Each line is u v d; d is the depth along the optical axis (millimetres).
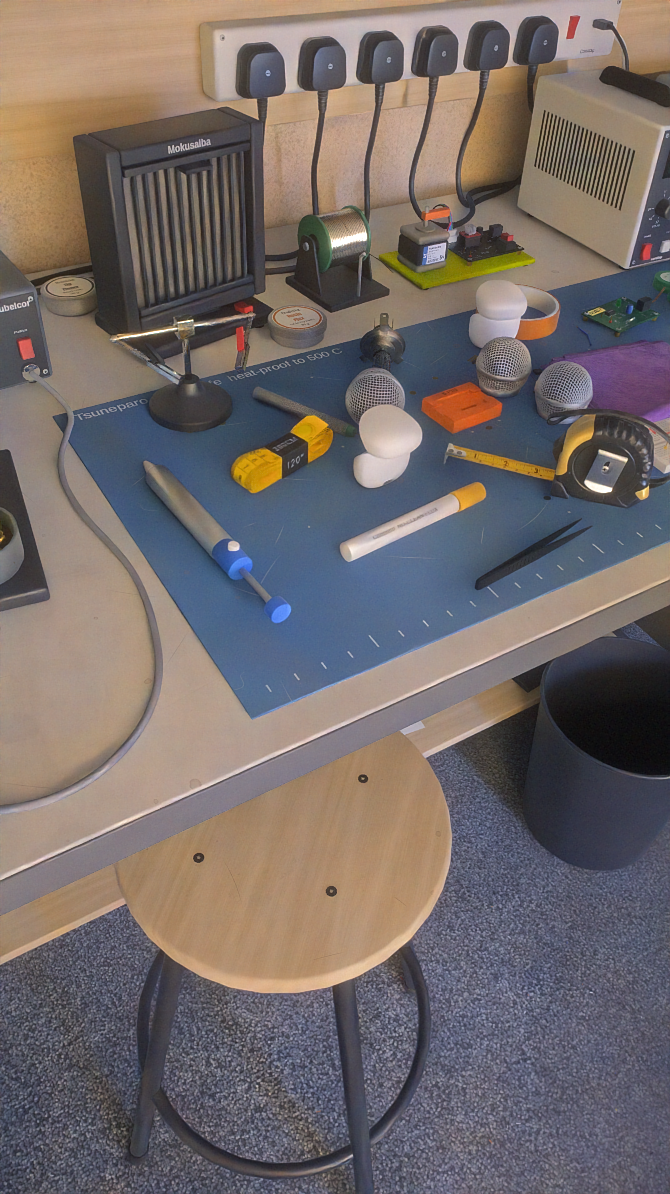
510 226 1133
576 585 651
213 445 756
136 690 563
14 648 584
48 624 601
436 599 631
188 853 794
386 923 755
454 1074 1253
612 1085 1251
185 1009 1302
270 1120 1202
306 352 876
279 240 1072
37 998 1305
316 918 755
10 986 1315
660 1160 1187
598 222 1047
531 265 1050
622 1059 1277
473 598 633
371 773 863
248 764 526
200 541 650
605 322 931
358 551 649
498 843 1520
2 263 785
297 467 733
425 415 803
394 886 779
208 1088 1228
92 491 707
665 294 1004
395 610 621
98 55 870
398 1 989
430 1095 1233
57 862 482
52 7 826
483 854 1504
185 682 569
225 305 906
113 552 651
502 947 1389
